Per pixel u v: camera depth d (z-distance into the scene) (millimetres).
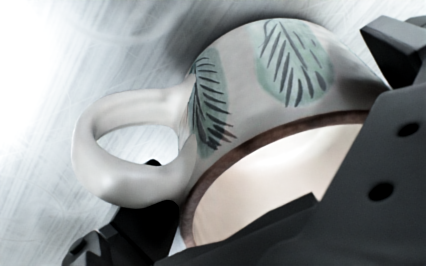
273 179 166
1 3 120
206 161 87
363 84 87
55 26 127
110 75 142
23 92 144
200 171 87
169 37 134
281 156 170
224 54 116
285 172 168
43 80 141
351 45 142
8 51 132
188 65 142
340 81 86
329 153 158
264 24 121
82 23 127
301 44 105
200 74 121
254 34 116
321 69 91
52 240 215
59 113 153
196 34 134
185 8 127
